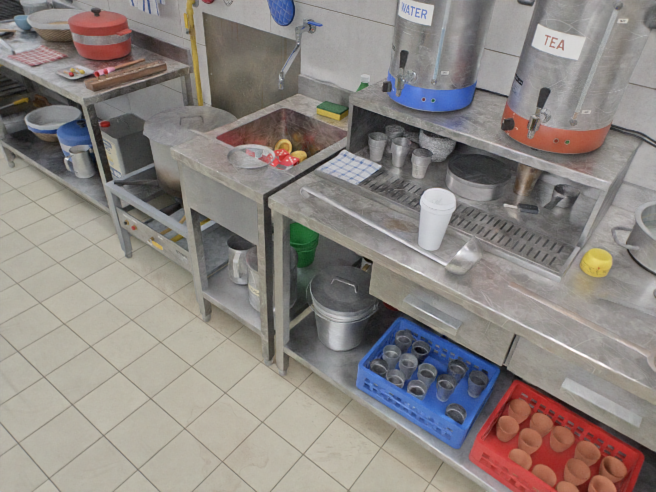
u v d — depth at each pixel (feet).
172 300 7.861
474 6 4.460
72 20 8.150
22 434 6.057
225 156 5.706
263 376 6.825
